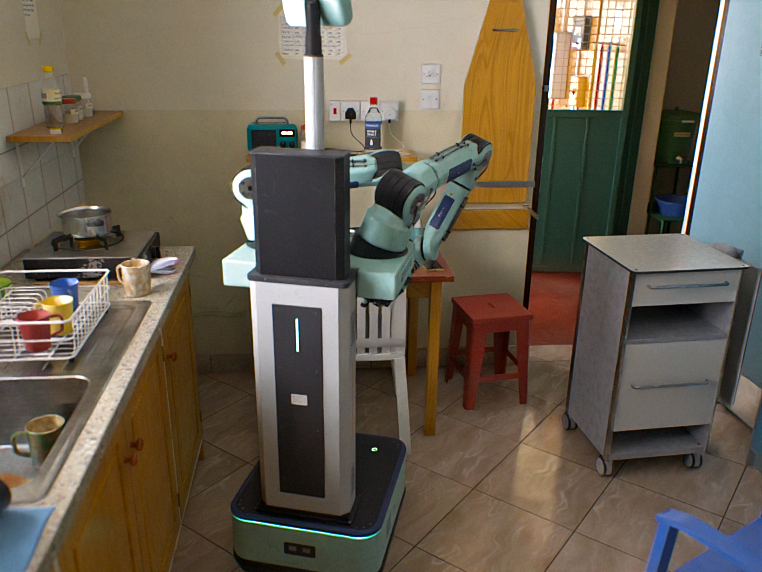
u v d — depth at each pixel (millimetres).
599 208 5001
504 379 3298
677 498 2705
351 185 2144
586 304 2885
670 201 5231
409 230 2066
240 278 2048
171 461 2237
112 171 3227
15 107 2484
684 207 4995
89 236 2281
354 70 3173
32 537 1132
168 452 2199
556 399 3409
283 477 2143
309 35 1854
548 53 3229
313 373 1995
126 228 3325
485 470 2859
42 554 1099
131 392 1646
